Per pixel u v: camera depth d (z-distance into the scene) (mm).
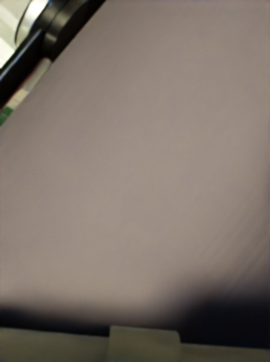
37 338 72
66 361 67
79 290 205
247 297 209
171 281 205
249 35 214
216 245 207
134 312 204
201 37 217
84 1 262
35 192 217
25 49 262
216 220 207
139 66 221
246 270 208
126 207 208
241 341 211
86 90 226
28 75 274
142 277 205
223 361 70
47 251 209
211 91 212
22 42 263
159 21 225
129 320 203
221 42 215
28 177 220
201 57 215
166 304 205
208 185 207
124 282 204
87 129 219
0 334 72
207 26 218
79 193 212
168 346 69
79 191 212
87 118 221
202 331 207
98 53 232
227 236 207
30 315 205
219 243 207
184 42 219
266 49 213
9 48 421
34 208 215
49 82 242
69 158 217
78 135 219
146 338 71
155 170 209
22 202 217
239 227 207
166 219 206
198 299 206
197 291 206
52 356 68
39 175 219
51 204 213
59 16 260
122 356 67
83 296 204
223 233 207
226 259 207
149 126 213
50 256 208
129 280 204
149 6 231
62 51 273
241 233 208
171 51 219
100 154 214
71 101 227
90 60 233
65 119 224
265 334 214
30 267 209
